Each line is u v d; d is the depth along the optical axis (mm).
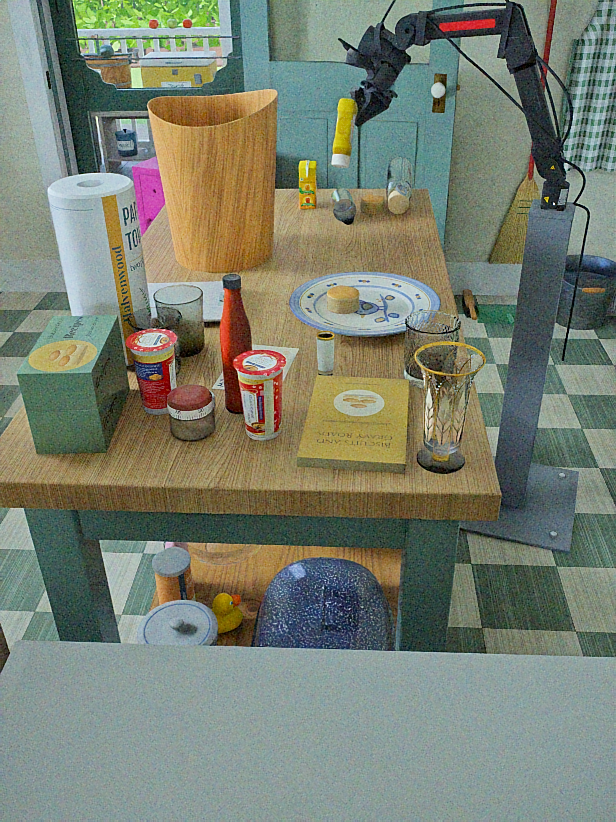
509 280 3588
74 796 774
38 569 2138
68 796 774
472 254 3548
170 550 1590
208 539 1093
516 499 2288
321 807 759
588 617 1950
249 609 1701
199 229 1522
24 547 2215
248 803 764
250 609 1701
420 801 762
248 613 1691
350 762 799
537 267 1912
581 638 1894
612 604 1986
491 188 3381
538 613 1965
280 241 1721
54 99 3340
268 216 1567
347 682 883
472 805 757
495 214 3442
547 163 1787
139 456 1031
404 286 1444
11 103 3324
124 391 1147
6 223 3618
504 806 756
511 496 2289
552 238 1863
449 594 1098
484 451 1025
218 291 1447
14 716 854
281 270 1576
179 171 1466
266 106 1436
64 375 975
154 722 844
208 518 1072
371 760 800
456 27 1717
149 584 2080
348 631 1521
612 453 2545
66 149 3461
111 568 2135
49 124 3343
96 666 909
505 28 1669
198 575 1793
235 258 1559
